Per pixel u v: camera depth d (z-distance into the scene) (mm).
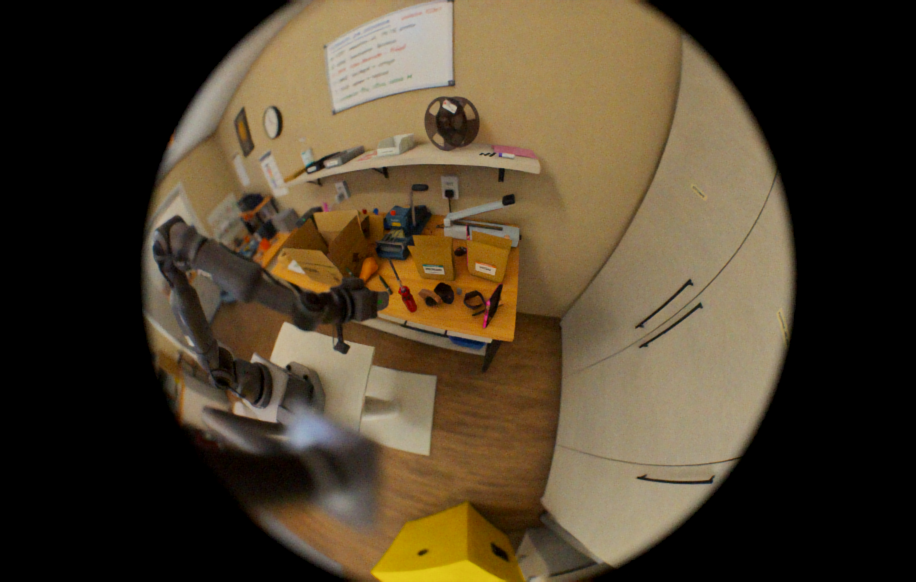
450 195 804
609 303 792
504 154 486
